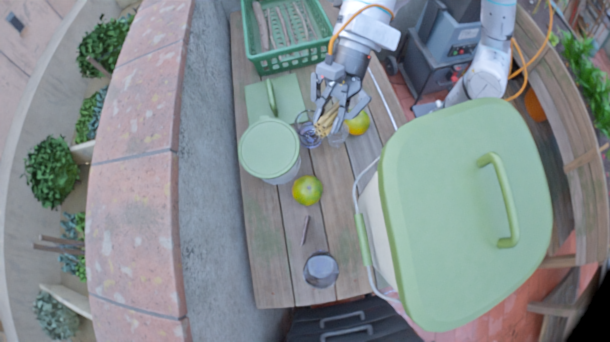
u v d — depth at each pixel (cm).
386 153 23.8
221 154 63.3
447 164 20.6
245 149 54.6
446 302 13.2
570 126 38.0
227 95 82.6
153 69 49.7
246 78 81.9
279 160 51.3
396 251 18.6
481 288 12.0
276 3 99.7
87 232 33.1
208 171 52.1
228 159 68.0
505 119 19.9
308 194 52.3
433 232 17.7
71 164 761.7
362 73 38.8
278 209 58.0
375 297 66.2
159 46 53.8
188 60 54.2
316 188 52.7
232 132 78.8
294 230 54.3
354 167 58.4
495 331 39.7
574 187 30.6
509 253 12.4
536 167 15.1
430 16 88.3
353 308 62.0
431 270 15.8
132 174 37.1
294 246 52.2
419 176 21.1
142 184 35.6
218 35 87.9
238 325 38.9
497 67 36.0
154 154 38.2
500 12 30.2
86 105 1142.9
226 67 90.3
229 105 82.3
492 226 15.1
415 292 15.2
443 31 85.9
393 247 19.4
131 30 63.8
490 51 39.2
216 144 61.2
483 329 46.7
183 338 21.4
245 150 54.5
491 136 19.9
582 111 28.4
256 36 91.1
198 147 50.1
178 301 25.0
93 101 1178.9
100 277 28.0
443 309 12.8
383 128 61.4
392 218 20.2
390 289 87.9
